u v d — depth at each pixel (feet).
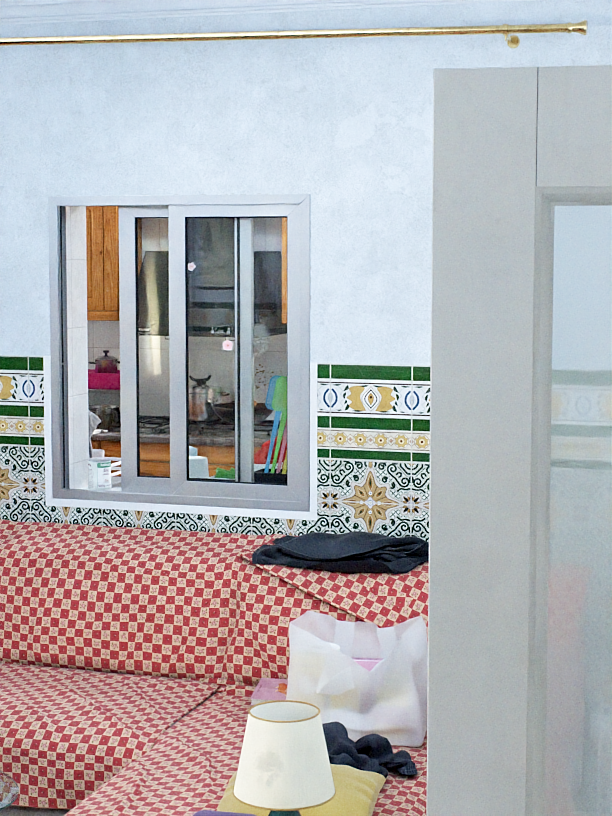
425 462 17.171
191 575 17.148
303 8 17.102
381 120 16.996
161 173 17.815
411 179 16.957
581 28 15.760
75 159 18.117
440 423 5.309
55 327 18.370
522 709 5.342
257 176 17.476
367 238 17.164
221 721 15.497
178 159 17.738
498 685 5.352
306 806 10.312
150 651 17.097
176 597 17.093
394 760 13.920
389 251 17.104
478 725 5.380
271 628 16.703
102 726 15.479
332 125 17.165
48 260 18.339
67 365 18.626
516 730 5.353
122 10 17.729
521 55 16.482
